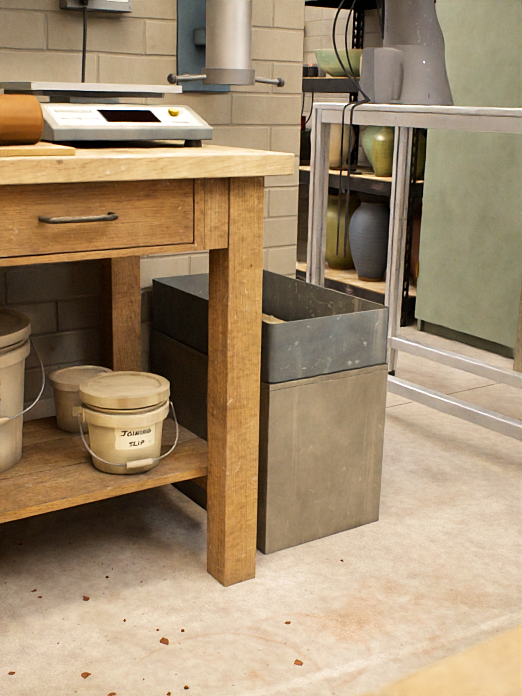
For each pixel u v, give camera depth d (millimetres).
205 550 1838
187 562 1789
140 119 1568
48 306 1995
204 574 1745
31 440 1804
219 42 1922
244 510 1680
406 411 2689
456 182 3335
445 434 2510
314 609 1634
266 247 2281
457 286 3399
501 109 2092
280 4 2140
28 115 1323
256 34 2123
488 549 1868
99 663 1463
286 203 2283
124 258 1954
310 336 1754
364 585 1719
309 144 4441
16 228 1321
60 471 1659
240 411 1621
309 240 2712
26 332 1618
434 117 2259
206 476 1744
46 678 1422
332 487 1882
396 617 1614
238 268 1548
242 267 1552
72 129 1474
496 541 1903
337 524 1915
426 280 3534
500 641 262
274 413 1750
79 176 1315
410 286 3896
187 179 1458
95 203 1380
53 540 1864
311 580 1732
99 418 1609
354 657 1495
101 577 1725
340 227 4106
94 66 1926
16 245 1327
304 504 1849
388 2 2440
